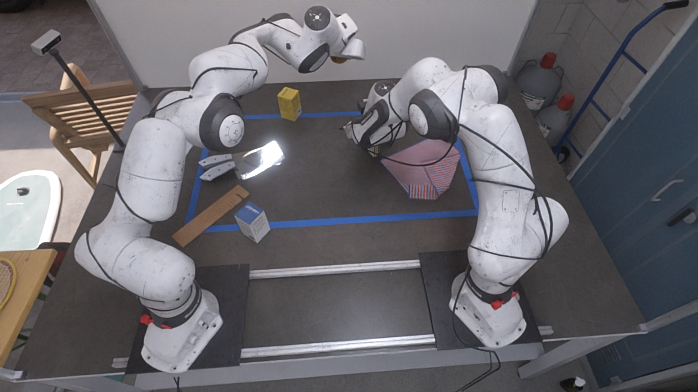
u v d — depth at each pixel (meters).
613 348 1.520
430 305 1.035
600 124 2.149
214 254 1.156
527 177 0.693
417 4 1.441
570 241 1.192
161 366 0.926
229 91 0.767
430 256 1.127
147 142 0.663
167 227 1.216
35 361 0.964
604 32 2.085
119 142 1.404
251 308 1.053
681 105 1.173
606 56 2.078
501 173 0.683
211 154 1.416
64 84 2.078
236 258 1.148
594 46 2.170
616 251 1.474
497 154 0.670
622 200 1.436
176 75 1.619
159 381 1.476
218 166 1.317
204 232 1.205
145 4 1.365
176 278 0.696
